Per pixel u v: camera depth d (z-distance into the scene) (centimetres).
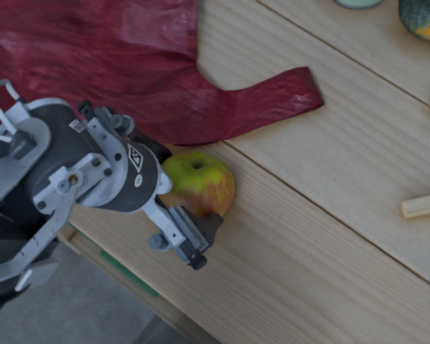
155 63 68.8
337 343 58.2
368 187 63.8
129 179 45.8
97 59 68.3
